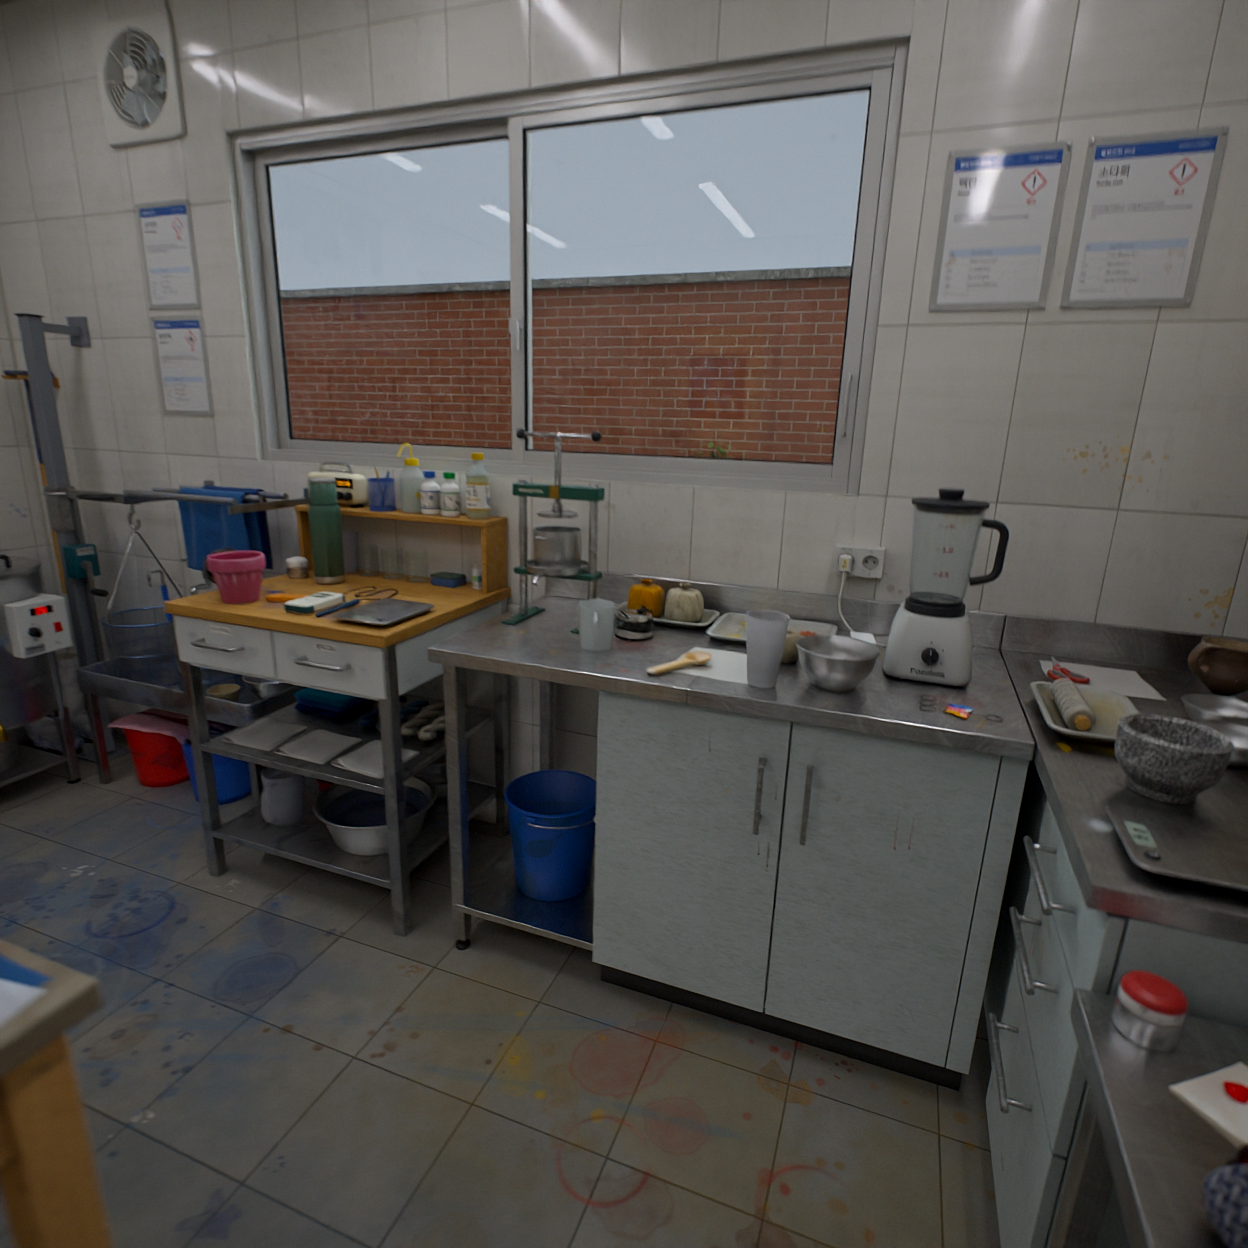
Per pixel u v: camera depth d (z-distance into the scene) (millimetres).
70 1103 768
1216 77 1444
